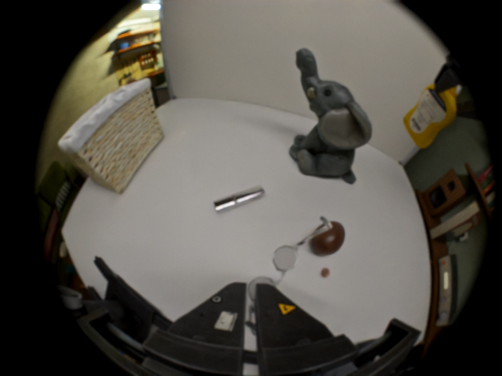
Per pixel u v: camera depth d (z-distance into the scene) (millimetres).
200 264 193
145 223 208
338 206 293
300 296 183
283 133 421
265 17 210
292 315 53
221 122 420
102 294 88
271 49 321
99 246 142
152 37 857
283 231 246
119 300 90
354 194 321
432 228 337
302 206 281
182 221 228
